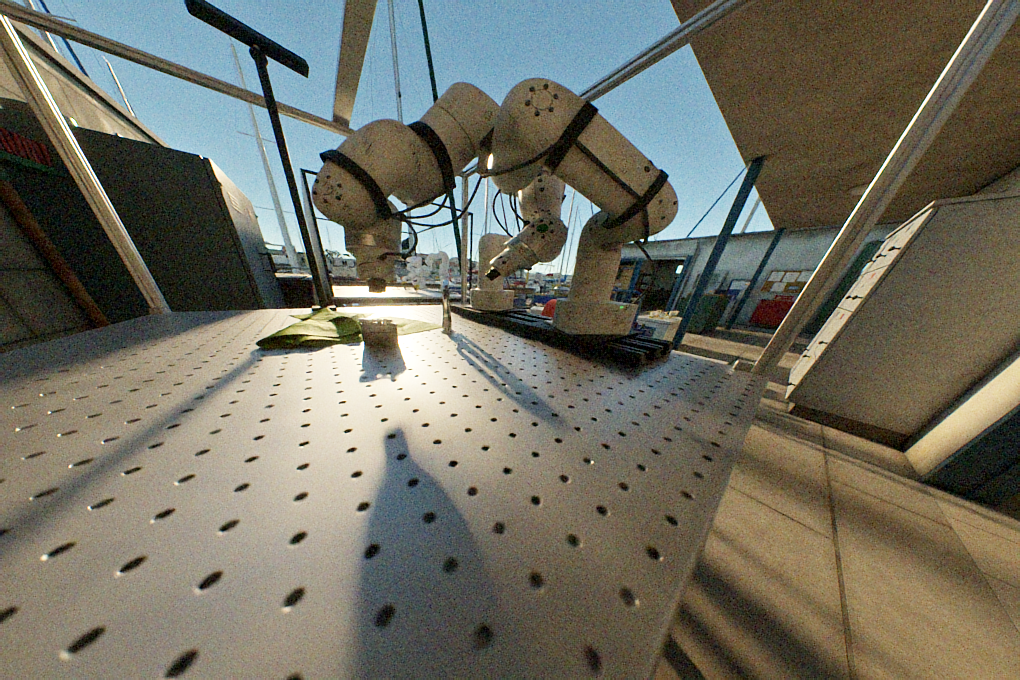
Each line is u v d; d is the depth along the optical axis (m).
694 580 0.630
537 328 0.466
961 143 1.682
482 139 0.291
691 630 0.537
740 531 0.766
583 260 0.408
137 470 0.133
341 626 0.077
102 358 0.275
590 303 0.405
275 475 0.132
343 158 0.249
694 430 0.196
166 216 0.809
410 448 0.158
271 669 0.068
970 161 1.886
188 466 0.135
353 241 0.317
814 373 1.431
